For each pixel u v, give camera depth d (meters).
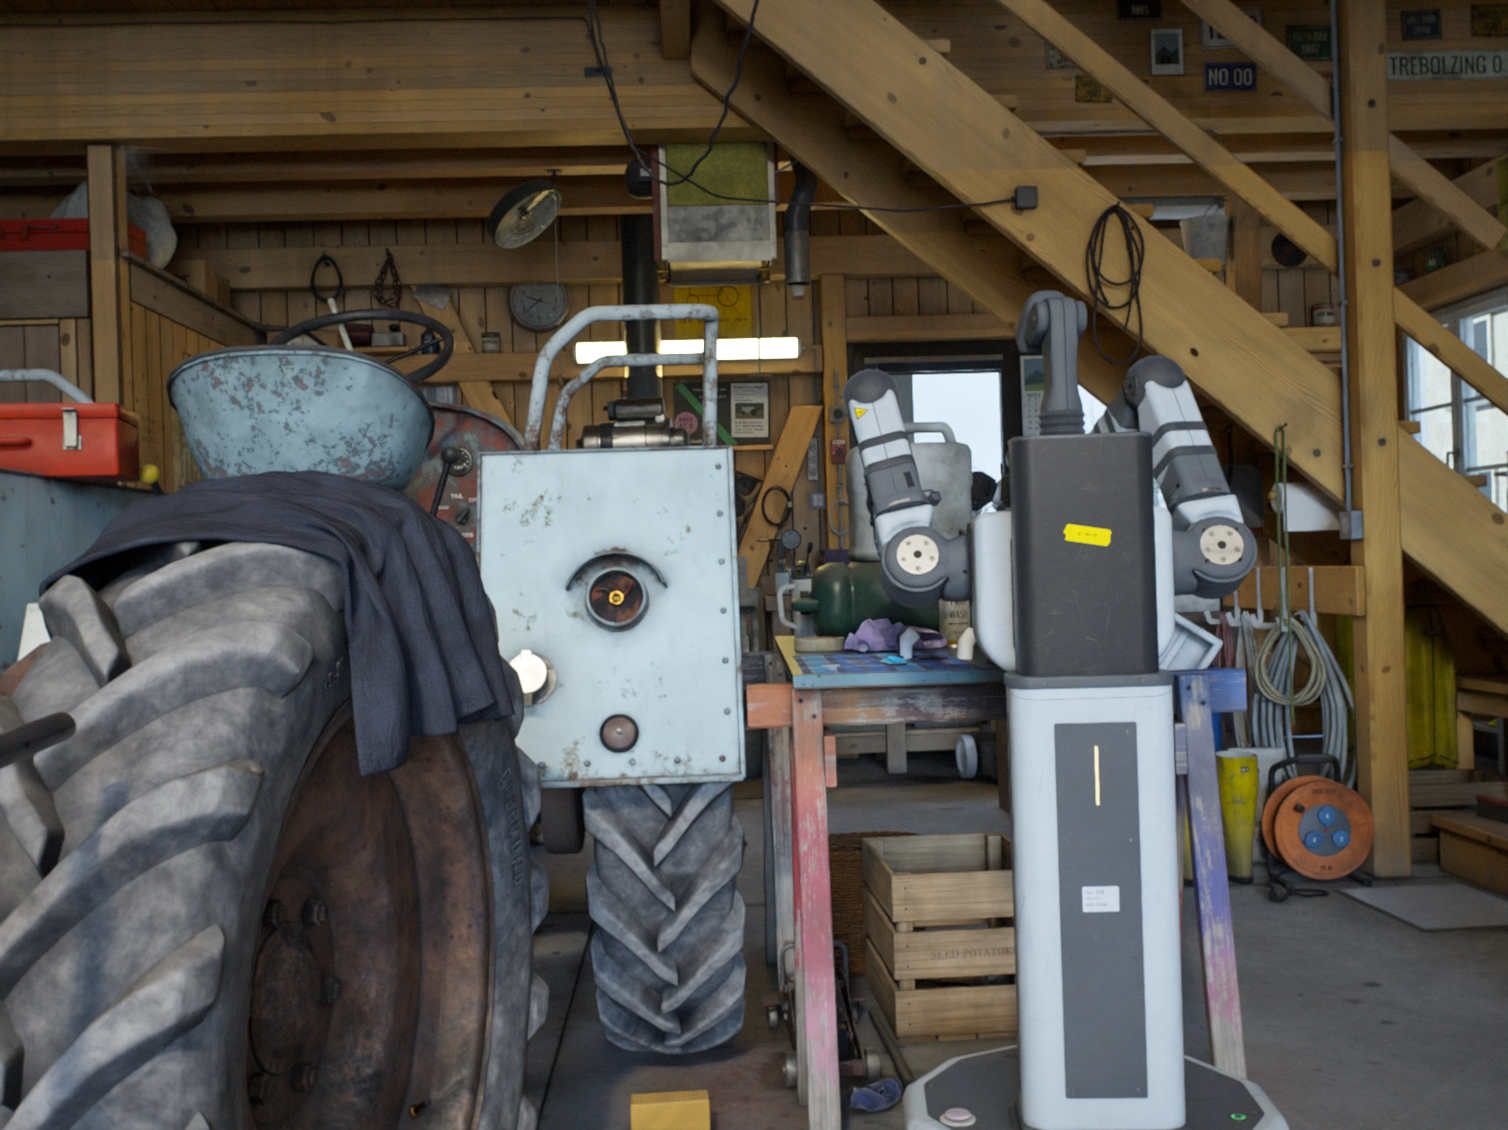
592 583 2.516
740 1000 2.720
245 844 1.206
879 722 2.498
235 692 1.240
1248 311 4.508
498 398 7.486
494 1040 1.890
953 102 4.467
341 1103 1.666
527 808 1.996
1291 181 6.925
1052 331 2.063
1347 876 4.448
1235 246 5.425
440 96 5.331
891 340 7.592
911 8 5.407
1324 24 5.476
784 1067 2.806
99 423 2.815
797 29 4.446
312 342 7.029
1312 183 6.930
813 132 5.281
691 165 5.585
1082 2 5.436
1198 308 4.501
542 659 2.504
